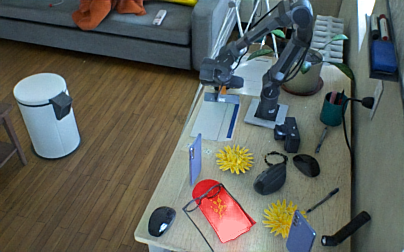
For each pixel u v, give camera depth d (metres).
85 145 2.321
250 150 1.272
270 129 1.351
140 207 1.986
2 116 1.896
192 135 1.317
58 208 1.975
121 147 2.312
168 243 1.011
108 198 2.026
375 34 1.035
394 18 1.080
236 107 1.440
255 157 1.248
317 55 1.512
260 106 1.367
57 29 2.825
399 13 1.033
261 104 1.357
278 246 1.008
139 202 2.009
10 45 3.192
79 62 3.010
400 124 0.851
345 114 1.418
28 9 2.767
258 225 1.055
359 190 1.127
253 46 2.823
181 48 2.630
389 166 0.872
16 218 1.927
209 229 1.044
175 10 2.724
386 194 0.854
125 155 2.262
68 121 2.150
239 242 1.015
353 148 1.347
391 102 0.962
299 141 1.228
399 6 1.049
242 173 1.196
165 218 1.027
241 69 1.634
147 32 2.606
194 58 2.632
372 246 0.884
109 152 2.279
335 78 1.592
